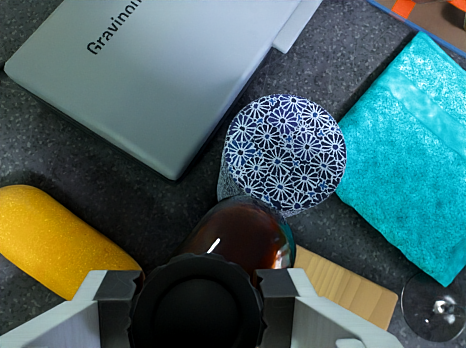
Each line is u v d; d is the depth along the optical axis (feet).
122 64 0.794
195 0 0.842
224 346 0.261
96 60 0.799
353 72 1.120
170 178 0.823
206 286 0.269
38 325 0.244
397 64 1.084
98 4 0.847
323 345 0.272
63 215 0.844
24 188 0.855
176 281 0.268
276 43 0.906
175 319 0.259
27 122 0.999
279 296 0.294
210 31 0.843
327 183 0.578
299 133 0.595
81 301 0.277
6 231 0.790
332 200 1.016
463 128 1.049
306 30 1.142
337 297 0.916
